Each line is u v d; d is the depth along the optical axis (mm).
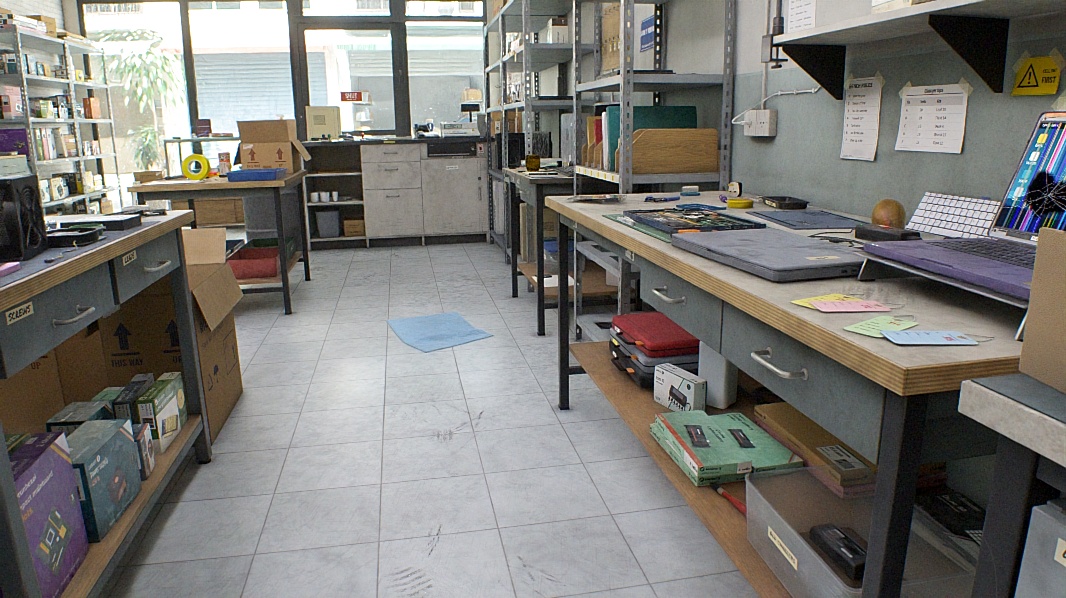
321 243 5930
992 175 1406
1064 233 559
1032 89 1290
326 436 2335
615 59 3788
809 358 924
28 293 1092
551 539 1736
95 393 2357
